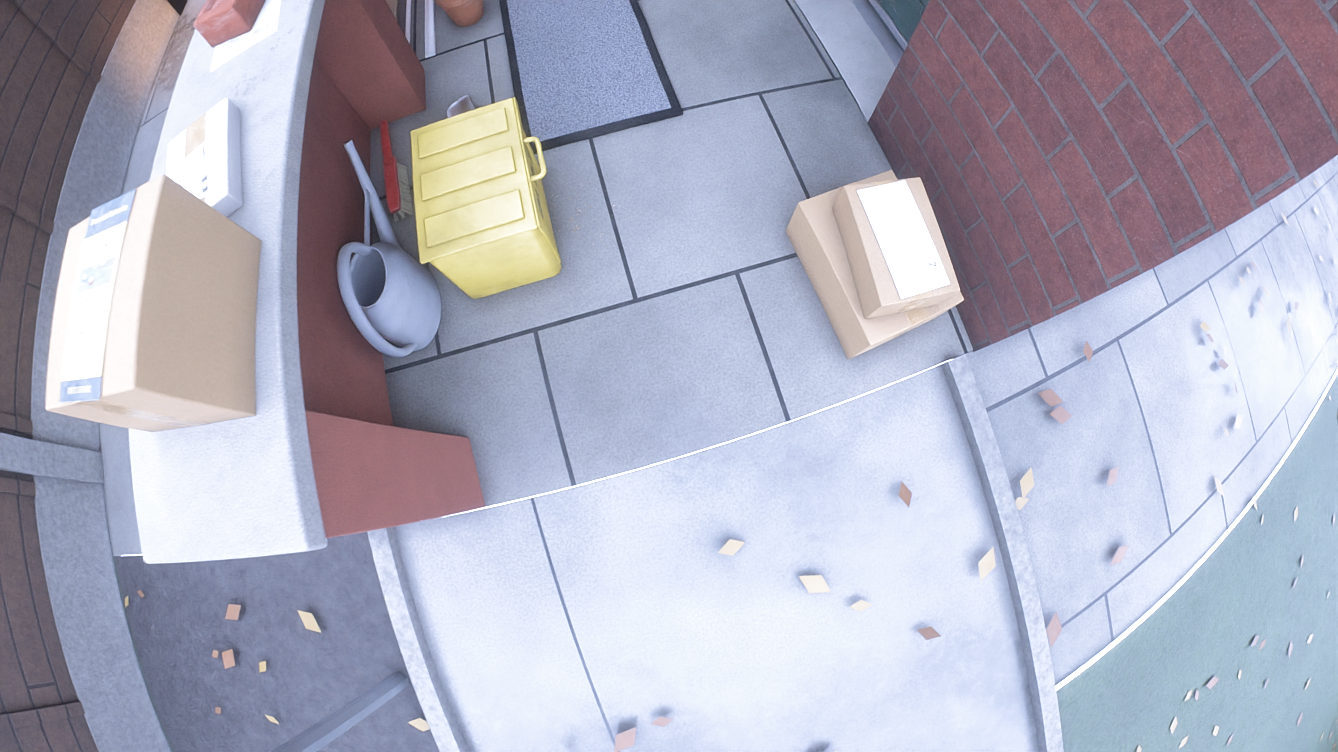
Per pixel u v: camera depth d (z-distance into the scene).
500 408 1.022
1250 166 0.347
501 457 0.989
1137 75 0.479
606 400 1.030
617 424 1.015
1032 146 0.732
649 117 1.239
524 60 1.307
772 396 1.034
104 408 0.290
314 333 0.799
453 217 0.880
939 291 0.866
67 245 0.309
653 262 1.127
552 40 1.331
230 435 0.419
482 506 0.937
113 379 0.267
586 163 1.208
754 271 1.121
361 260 0.974
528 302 1.096
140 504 0.380
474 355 1.057
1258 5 0.262
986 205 0.901
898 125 1.122
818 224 1.005
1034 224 0.781
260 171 0.525
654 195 1.180
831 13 1.393
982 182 0.893
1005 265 0.890
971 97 0.844
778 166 1.208
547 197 1.178
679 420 1.018
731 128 1.242
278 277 0.480
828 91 1.288
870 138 1.240
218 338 0.392
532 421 1.014
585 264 1.125
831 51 1.338
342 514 0.493
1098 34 0.518
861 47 1.348
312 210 0.880
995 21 0.709
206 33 0.581
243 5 0.585
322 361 0.802
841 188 1.032
